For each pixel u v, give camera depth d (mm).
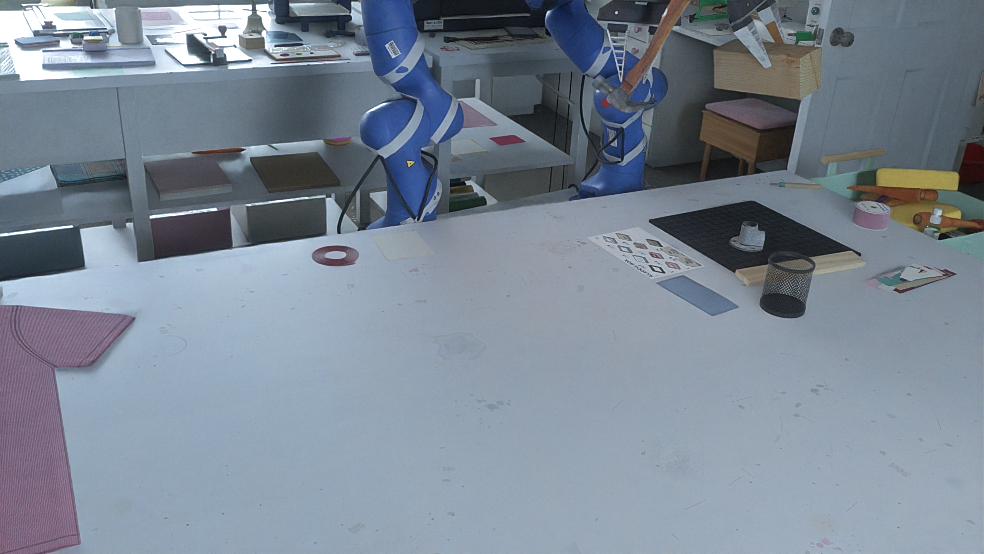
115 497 1179
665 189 2275
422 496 1210
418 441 1314
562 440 1335
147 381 1413
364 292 1708
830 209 2212
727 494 1247
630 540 1157
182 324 1570
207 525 1142
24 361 1437
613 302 1726
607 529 1173
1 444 1255
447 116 1995
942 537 1197
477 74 3045
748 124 4117
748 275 1821
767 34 4146
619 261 1888
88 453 1254
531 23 3361
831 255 1928
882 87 3550
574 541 1150
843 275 1885
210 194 2871
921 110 3718
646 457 1310
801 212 2185
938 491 1280
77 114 2547
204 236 3362
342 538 1133
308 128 2860
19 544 1092
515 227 2015
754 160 4128
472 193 3901
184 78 2595
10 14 3087
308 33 3099
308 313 1627
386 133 1896
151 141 2665
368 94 2902
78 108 2542
